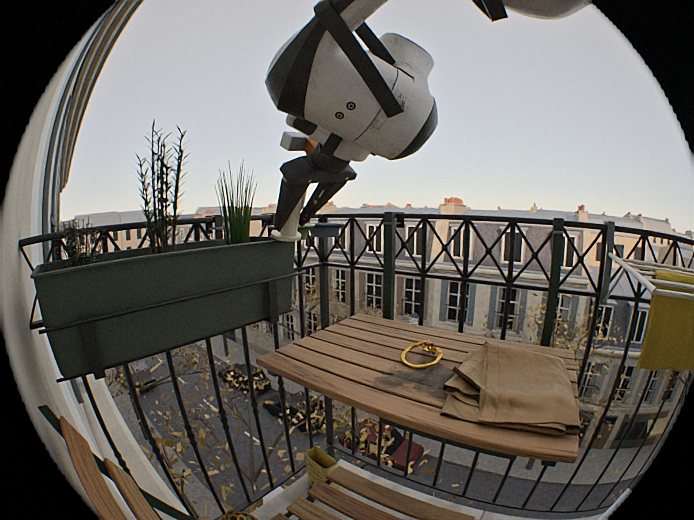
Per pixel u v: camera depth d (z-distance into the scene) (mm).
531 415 328
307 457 948
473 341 625
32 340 291
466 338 644
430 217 747
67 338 265
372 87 237
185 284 424
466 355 561
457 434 337
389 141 284
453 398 408
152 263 374
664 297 282
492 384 422
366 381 483
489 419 345
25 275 324
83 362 286
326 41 211
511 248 654
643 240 453
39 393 214
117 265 328
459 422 360
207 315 465
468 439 328
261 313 563
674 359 259
